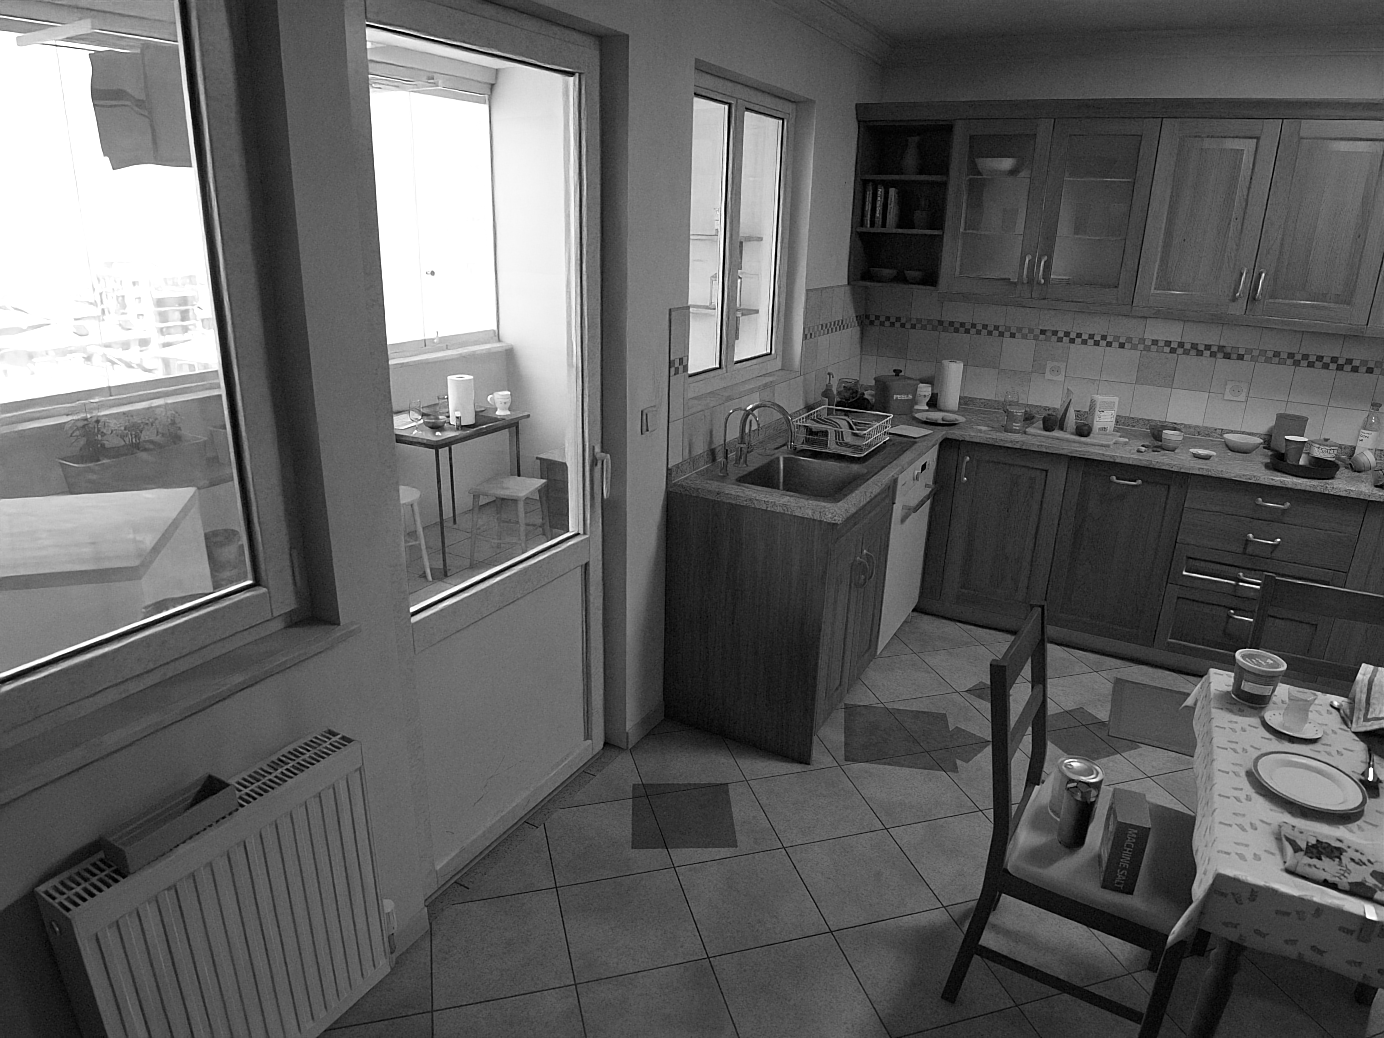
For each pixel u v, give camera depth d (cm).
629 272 245.6
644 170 242.7
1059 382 397.2
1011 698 333.7
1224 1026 192.7
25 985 130.7
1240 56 330.1
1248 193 316.0
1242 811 151.6
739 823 260.5
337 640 172.7
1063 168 344.3
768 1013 196.3
